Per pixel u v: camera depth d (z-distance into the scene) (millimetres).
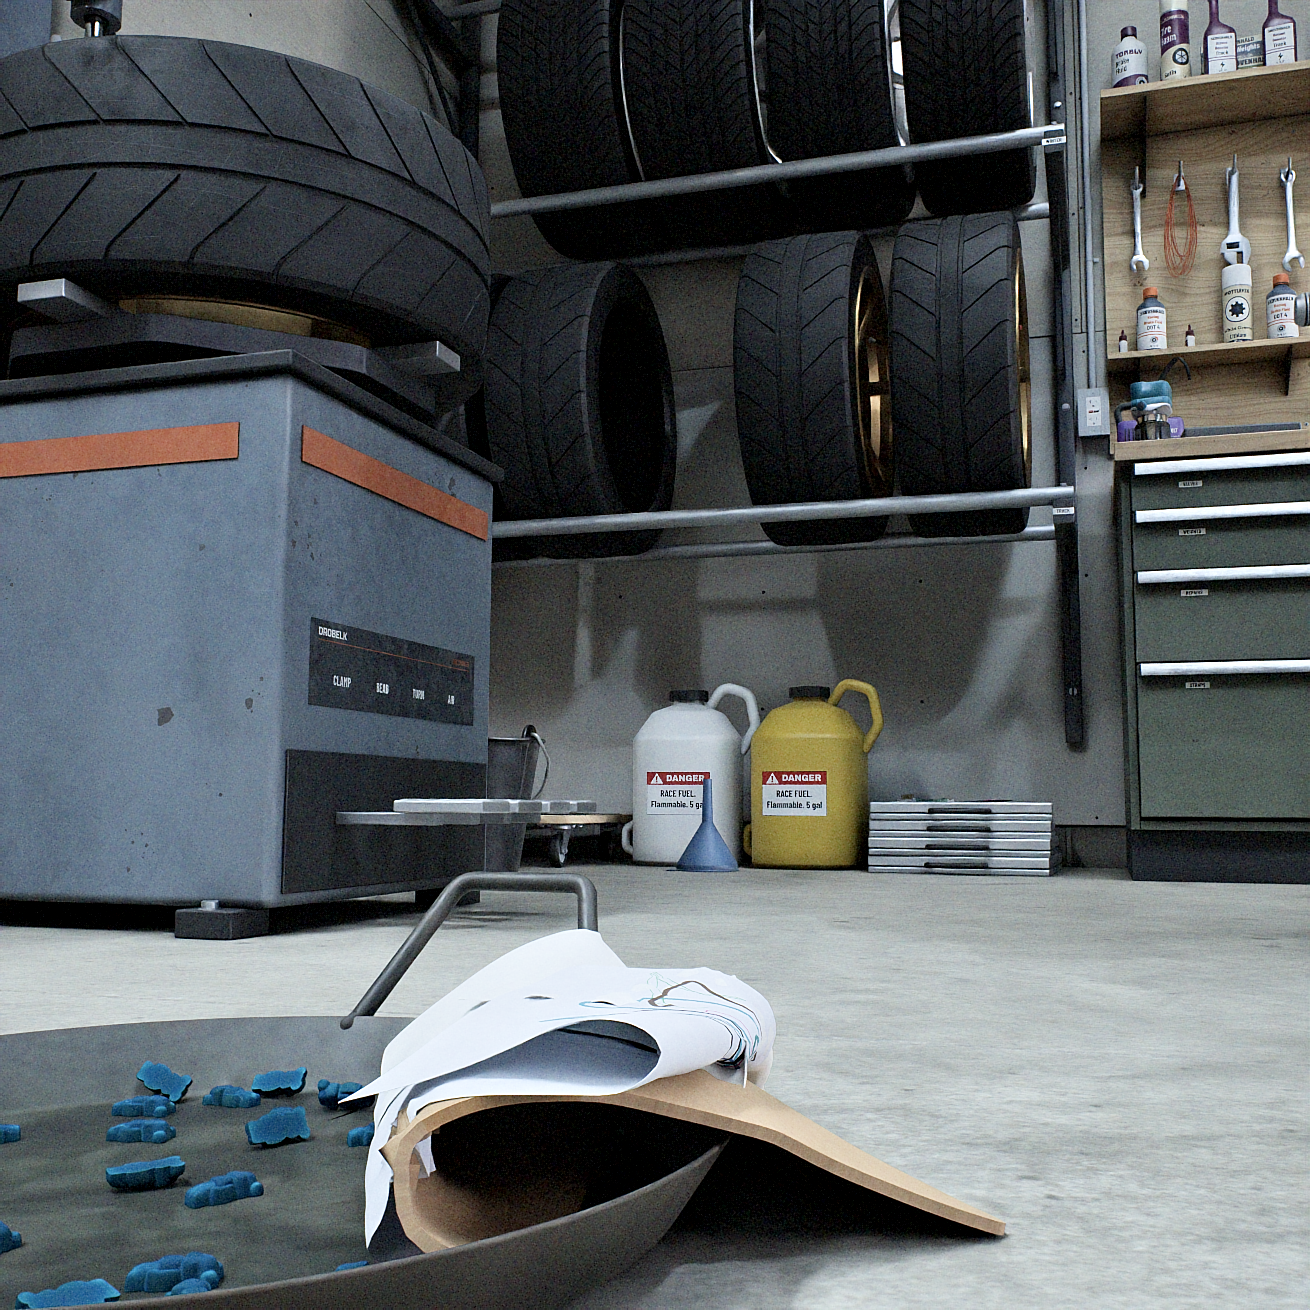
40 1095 618
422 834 1753
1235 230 3256
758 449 2911
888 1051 794
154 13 2696
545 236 3372
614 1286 403
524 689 3756
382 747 1669
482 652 1948
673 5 3007
